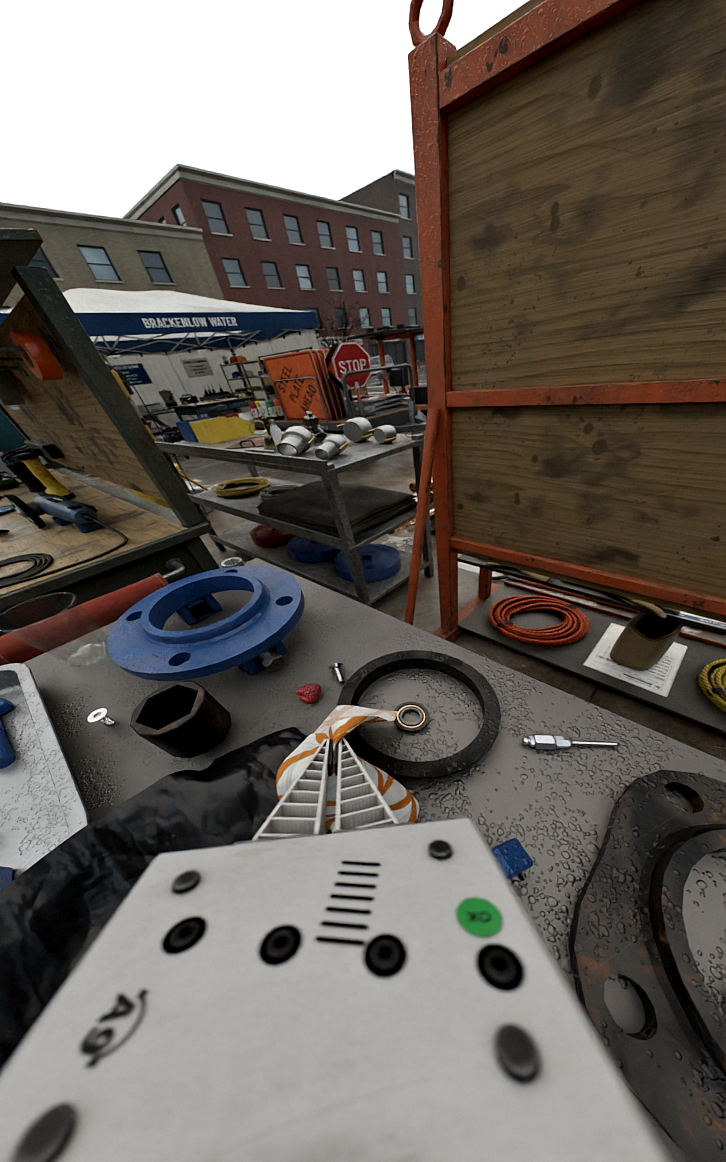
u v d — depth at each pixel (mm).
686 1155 149
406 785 290
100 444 889
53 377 642
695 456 595
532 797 272
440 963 66
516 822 259
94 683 431
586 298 554
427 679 382
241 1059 54
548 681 1210
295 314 6101
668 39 383
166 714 329
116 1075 53
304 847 99
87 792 313
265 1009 61
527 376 675
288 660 430
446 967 66
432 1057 53
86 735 366
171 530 817
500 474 843
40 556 749
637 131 431
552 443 724
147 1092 51
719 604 704
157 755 337
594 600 1534
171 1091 51
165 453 1933
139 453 698
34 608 683
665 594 760
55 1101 51
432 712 346
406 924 75
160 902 83
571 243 526
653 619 1188
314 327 6439
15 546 834
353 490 1621
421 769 279
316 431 1467
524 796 273
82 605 664
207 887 87
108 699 406
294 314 6089
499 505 901
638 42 394
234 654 370
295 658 432
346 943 71
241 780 276
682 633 1231
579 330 584
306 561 1888
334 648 440
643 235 479
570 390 629
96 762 338
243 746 318
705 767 278
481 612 1466
